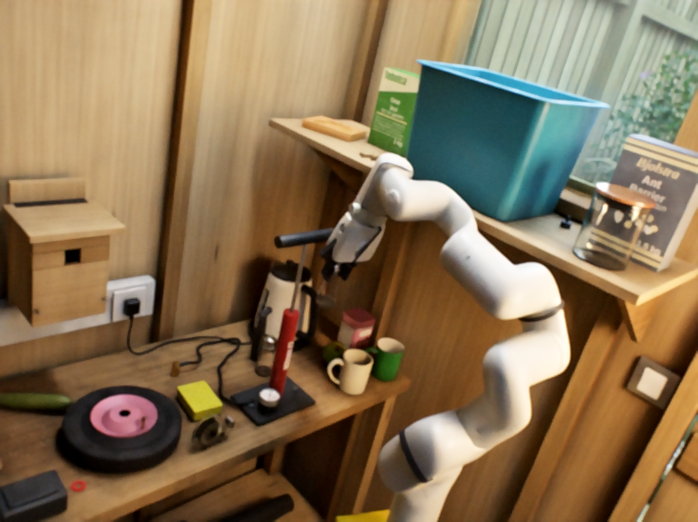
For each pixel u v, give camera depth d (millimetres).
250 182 1677
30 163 1259
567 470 1478
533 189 1177
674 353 1266
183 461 1275
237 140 1586
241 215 1706
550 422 1493
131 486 1188
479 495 1680
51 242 1166
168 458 1273
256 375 1599
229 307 1830
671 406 1247
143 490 1185
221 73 1470
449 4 1538
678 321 1252
